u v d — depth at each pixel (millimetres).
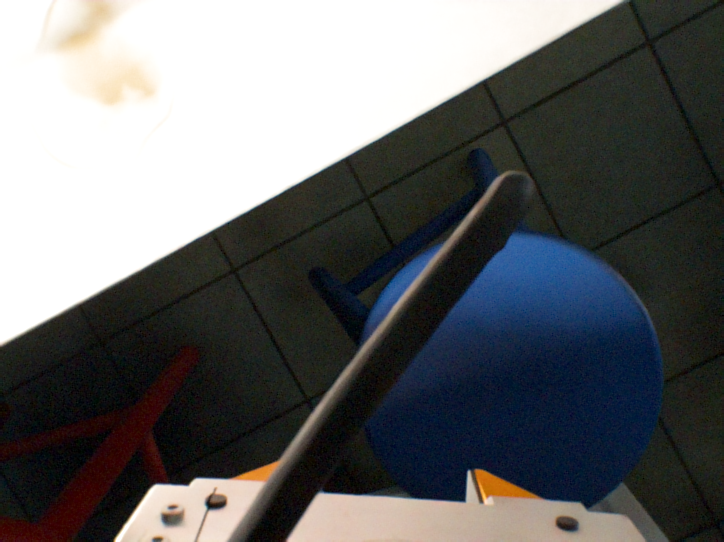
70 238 374
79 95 366
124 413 982
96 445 1153
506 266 678
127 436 905
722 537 1163
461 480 700
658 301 1124
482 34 362
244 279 1124
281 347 1135
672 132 1097
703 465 1151
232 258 1120
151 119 367
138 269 377
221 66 364
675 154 1100
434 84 365
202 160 369
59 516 766
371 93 365
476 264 113
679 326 1128
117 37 363
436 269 112
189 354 1110
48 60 365
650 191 1106
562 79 1089
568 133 1097
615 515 239
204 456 1154
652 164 1102
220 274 1123
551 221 1112
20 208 373
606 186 1106
